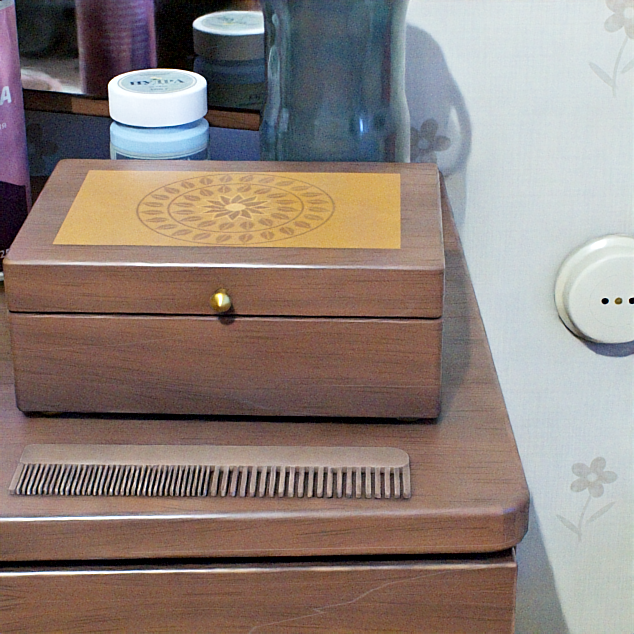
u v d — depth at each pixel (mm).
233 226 773
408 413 762
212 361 755
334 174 837
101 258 740
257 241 756
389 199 804
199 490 712
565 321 1159
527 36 1075
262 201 803
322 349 749
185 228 771
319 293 737
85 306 745
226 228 771
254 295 739
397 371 752
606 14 1070
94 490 713
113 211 791
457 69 1083
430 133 1102
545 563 1256
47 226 775
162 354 754
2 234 915
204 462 732
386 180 829
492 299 1157
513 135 1104
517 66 1084
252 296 739
